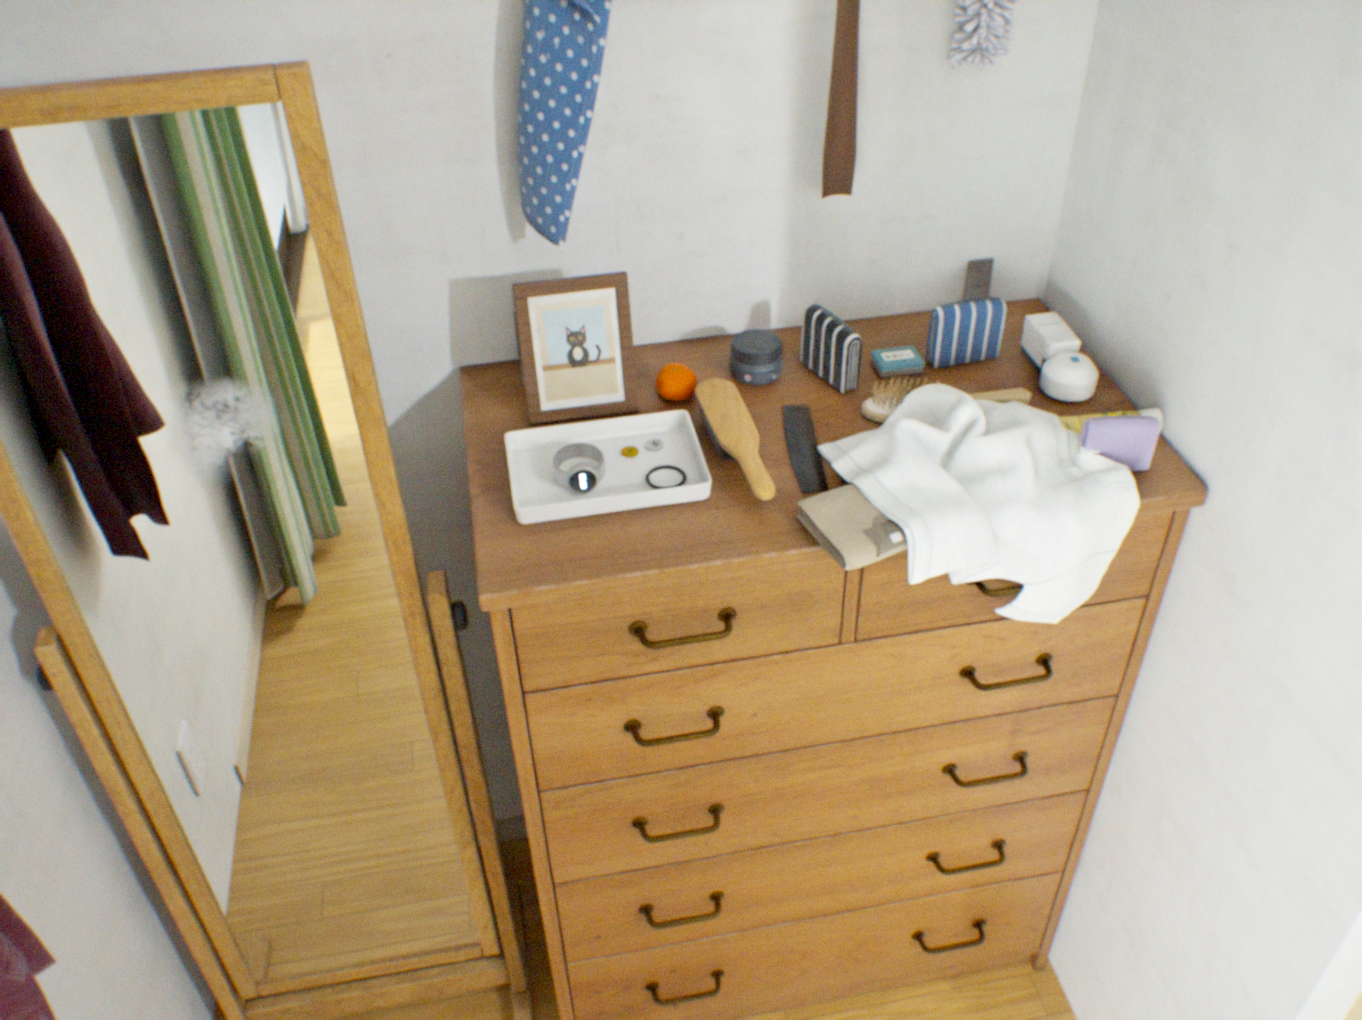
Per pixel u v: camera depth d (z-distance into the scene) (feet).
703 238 5.003
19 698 4.565
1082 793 5.485
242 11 4.128
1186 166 4.258
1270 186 3.817
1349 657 3.751
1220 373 4.231
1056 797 5.465
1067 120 4.977
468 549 5.798
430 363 5.127
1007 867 5.760
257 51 4.218
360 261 4.781
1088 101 4.870
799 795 5.086
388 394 5.182
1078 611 4.685
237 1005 5.958
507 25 4.325
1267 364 3.961
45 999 3.643
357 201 4.626
